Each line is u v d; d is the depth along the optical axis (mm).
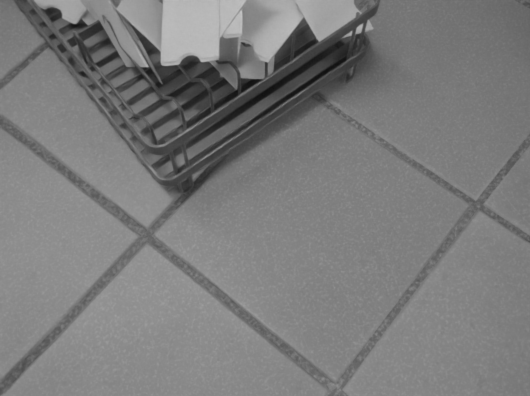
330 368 684
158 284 717
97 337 696
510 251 730
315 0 739
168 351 691
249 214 746
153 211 747
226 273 720
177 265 727
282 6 738
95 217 744
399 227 740
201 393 675
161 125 773
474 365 686
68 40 762
